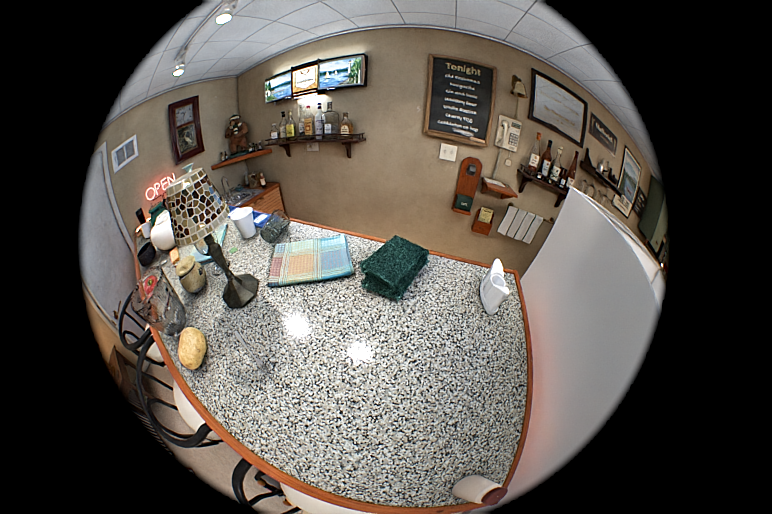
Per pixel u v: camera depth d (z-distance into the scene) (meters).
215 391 0.185
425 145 1.153
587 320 0.179
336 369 0.285
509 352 0.287
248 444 0.118
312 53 0.872
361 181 1.497
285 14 0.329
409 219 1.562
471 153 1.066
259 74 1.040
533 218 1.055
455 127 0.994
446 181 1.257
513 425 0.147
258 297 0.396
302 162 1.558
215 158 1.348
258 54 0.765
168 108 0.514
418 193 1.395
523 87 0.550
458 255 1.600
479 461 0.104
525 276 0.530
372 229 1.762
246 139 1.470
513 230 1.180
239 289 0.374
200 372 0.202
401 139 1.183
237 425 0.145
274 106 1.255
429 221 1.506
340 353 0.312
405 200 1.470
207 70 0.580
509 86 0.659
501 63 0.570
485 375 0.258
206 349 0.243
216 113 1.104
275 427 0.170
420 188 1.364
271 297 0.401
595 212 0.206
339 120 1.221
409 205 1.484
